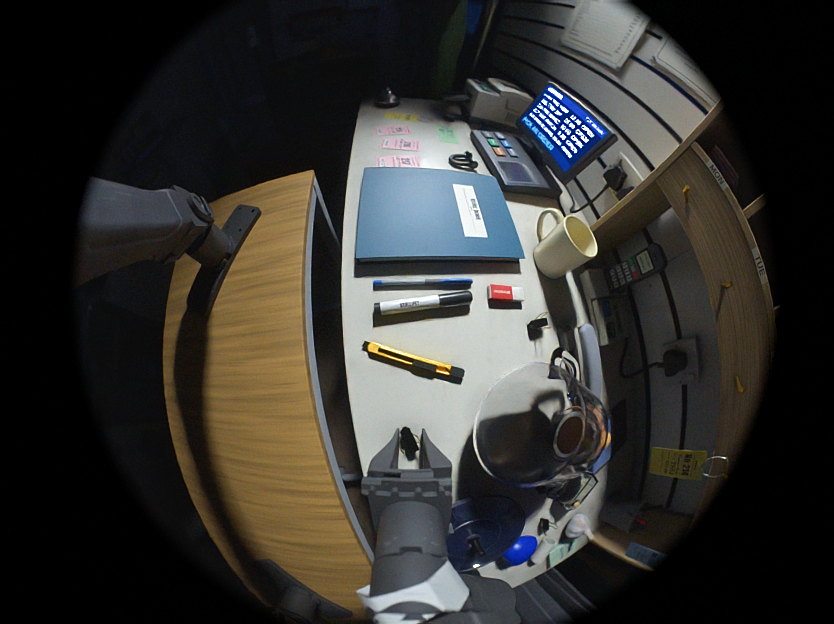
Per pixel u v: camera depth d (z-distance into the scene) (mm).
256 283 232
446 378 258
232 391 180
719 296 71
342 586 88
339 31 840
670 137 126
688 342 161
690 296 173
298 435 183
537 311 310
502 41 425
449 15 242
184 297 198
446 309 288
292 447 176
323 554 117
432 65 465
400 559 62
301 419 191
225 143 1210
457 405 248
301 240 263
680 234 181
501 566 144
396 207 309
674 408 175
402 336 268
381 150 385
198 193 944
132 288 367
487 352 277
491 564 147
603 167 330
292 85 1038
